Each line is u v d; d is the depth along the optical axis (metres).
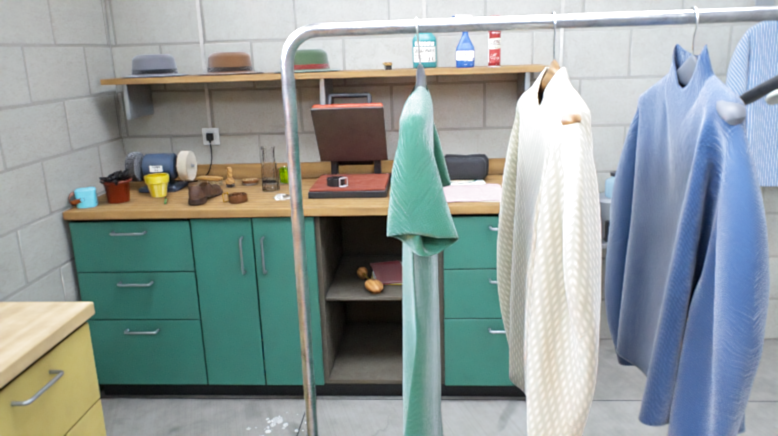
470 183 2.948
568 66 3.012
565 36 2.978
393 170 0.979
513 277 1.384
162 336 2.790
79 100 2.841
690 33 2.941
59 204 2.677
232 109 3.165
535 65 2.808
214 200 2.778
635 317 1.352
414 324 1.073
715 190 1.033
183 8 3.058
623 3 2.926
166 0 3.054
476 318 2.682
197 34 3.085
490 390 2.832
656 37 2.954
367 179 2.908
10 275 2.360
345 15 3.018
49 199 2.608
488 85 3.058
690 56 1.131
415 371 1.079
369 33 1.141
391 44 3.039
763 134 2.847
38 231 2.531
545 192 0.983
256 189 2.976
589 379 1.005
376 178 2.924
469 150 3.142
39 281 2.533
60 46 2.704
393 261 3.151
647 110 1.290
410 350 1.134
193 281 2.714
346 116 2.795
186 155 2.967
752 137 2.830
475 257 2.607
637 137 1.328
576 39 2.979
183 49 3.106
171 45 3.106
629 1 2.922
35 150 2.521
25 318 1.565
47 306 1.637
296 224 1.235
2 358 1.357
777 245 3.164
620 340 1.403
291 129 1.189
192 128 3.203
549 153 0.996
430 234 0.959
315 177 3.205
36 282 2.514
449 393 2.848
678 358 1.104
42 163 2.567
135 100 2.990
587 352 0.983
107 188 2.756
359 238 3.277
